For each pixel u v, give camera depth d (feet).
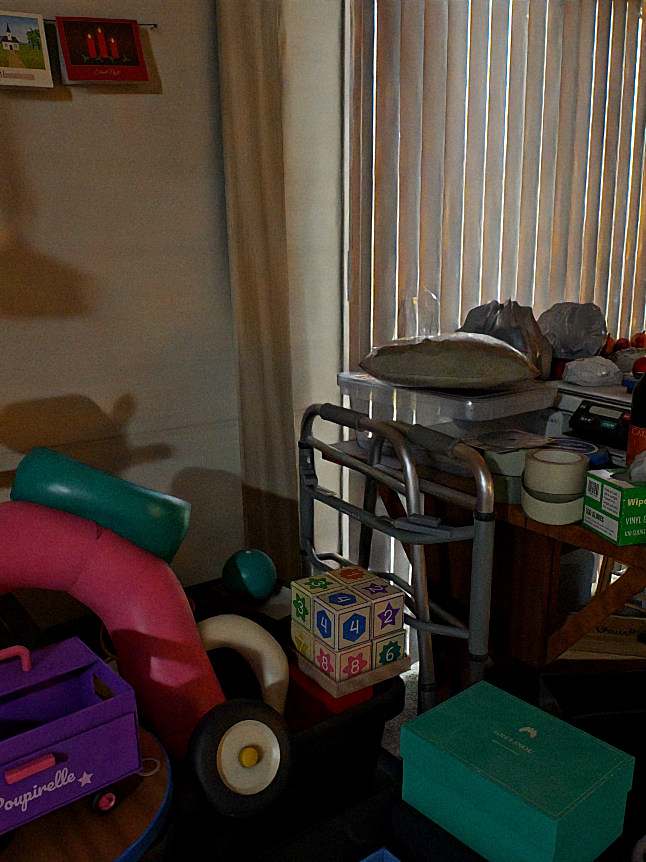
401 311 6.118
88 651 3.094
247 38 5.129
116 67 4.619
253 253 5.365
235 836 3.597
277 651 4.041
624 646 4.943
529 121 6.670
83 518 3.631
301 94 5.591
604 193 7.520
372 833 3.404
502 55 6.338
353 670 4.009
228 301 5.529
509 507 4.200
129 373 5.160
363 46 5.466
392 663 4.136
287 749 3.375
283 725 3.404
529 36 6.457
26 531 3.450
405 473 4.261
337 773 3.955
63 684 3.206
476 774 3.018
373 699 3.947
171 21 4.897
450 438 4.006
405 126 5.815
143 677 3.603
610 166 7.522
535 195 6.894
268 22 5.212
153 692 3.595
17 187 4.510
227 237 5.431
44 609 5.081
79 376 4.951
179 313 5.308
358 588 4.157
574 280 7.479
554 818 2.761
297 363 6.003
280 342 5.594
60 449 4.959
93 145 4.740
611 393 4.924
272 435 5.650
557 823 2.741
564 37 6.745
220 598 4.704
